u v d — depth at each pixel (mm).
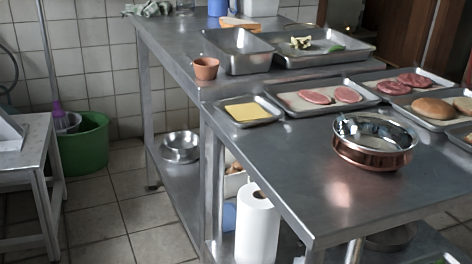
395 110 1056
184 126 2736
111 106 2471
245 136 908
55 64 2236
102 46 2292
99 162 2267
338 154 798
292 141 896
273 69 1172
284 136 915
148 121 1958
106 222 1925
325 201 717
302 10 2695
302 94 1094
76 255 1740
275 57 1215
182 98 2636
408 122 998
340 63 1239
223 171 1112
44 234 1608
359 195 735
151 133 1993
